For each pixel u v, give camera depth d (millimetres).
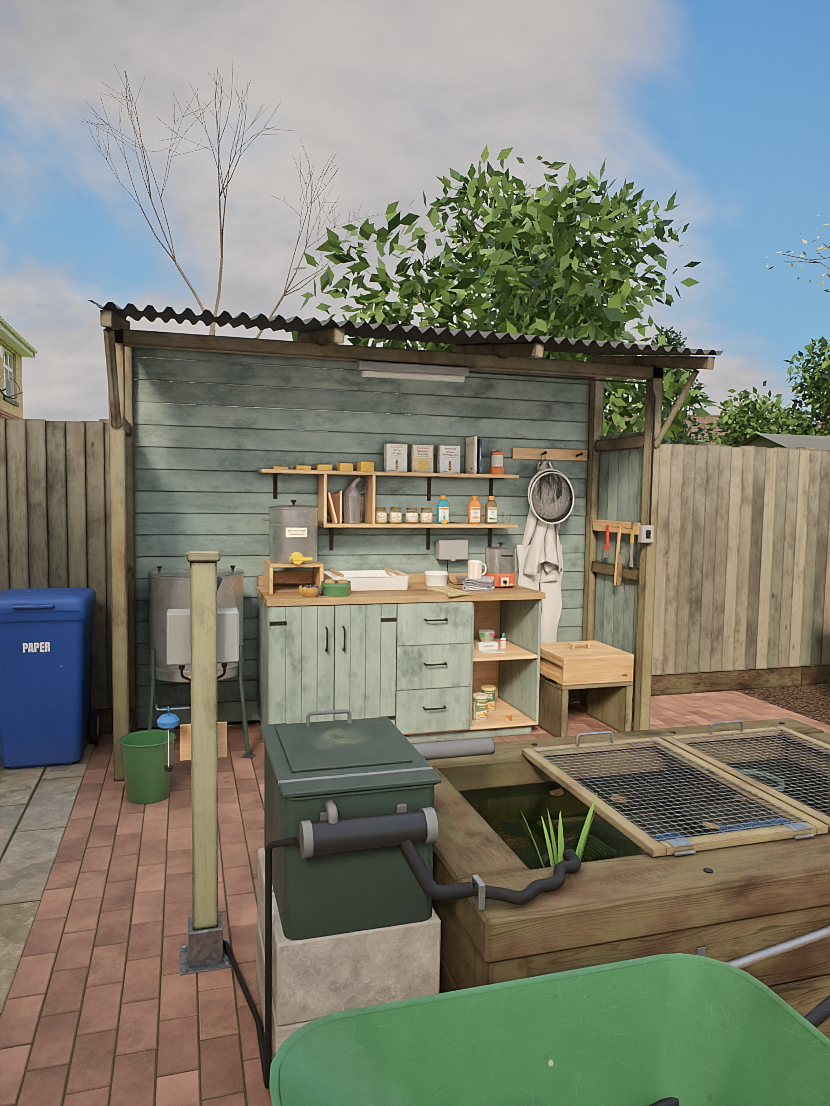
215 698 2287
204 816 2304
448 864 1947
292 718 4144
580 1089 1328
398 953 1847
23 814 3400
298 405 4620
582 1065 1341
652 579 4564
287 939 1782
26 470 4295
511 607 4910
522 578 5037
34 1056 1949
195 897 2315
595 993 1386
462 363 4129
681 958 1445
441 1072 1278
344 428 4709
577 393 5136
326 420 4674
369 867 1809
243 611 4619
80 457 4368
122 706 3767
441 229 8164
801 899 1930
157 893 2744
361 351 3969
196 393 4449
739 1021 1358
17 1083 1861
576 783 2437
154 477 4419
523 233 5575
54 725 3929
